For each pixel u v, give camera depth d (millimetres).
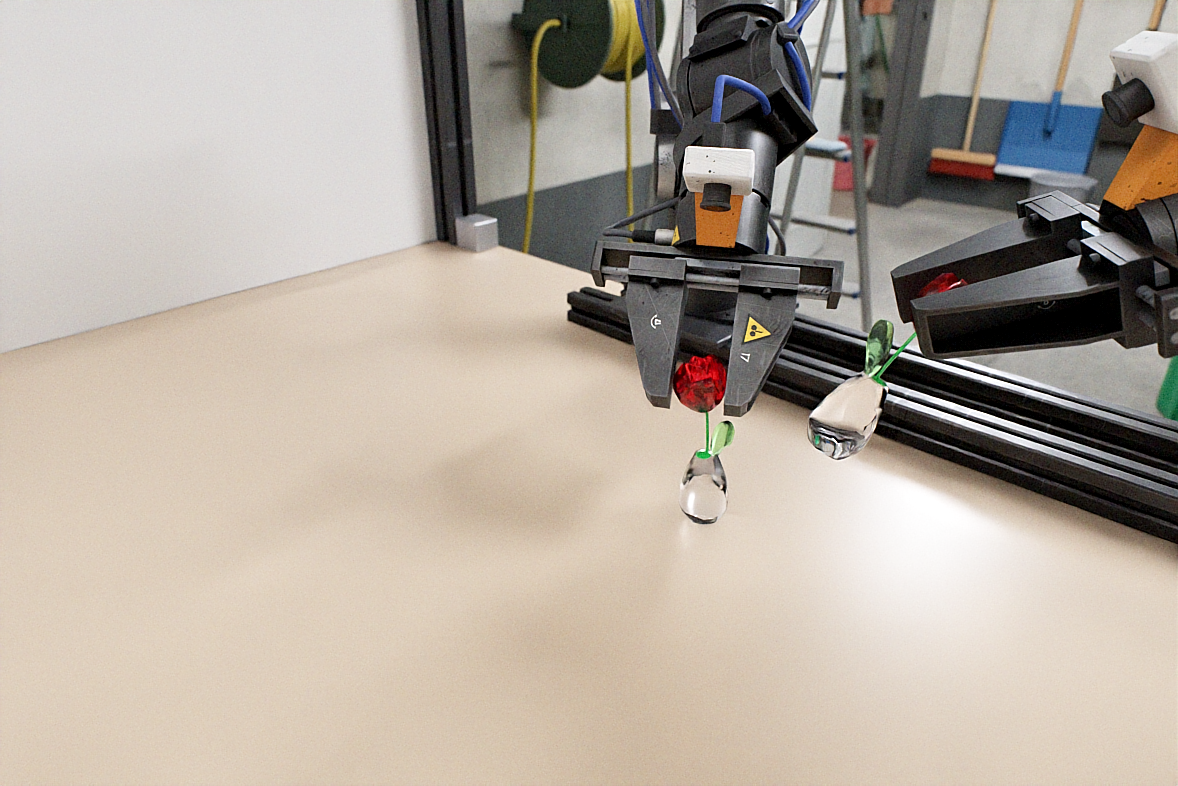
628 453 582
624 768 350
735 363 469
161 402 655
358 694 387
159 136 782
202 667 403
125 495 537
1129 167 352
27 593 452
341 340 766
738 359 469
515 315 821
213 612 438
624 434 606
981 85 4122
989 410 619
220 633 424
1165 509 483
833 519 510
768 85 487
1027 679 394
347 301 859
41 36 692
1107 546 485
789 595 448
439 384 682
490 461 573
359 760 354
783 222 2022
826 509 520
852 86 2107
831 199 4494
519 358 728
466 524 507
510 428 615
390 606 441
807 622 429
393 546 488
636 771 349
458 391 671
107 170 759
